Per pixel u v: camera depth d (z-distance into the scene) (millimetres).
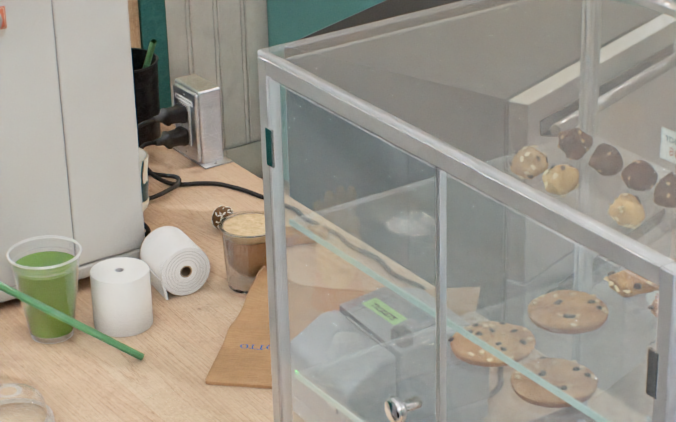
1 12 2389
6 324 2512
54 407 2311
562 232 1460
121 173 2572
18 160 2476
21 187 2493
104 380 2369
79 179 2538
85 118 2511
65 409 2306
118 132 2547
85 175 2541
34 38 2428
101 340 2388
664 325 1383
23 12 2406
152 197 2857
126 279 2446
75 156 2522
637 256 1389
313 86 1726
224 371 2374
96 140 2532
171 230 2598
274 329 1916
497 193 1521
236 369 2378
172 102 4973
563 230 1458
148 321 2485
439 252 1619
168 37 4897
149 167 2983
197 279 2573
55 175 2515
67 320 2367
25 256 2468
